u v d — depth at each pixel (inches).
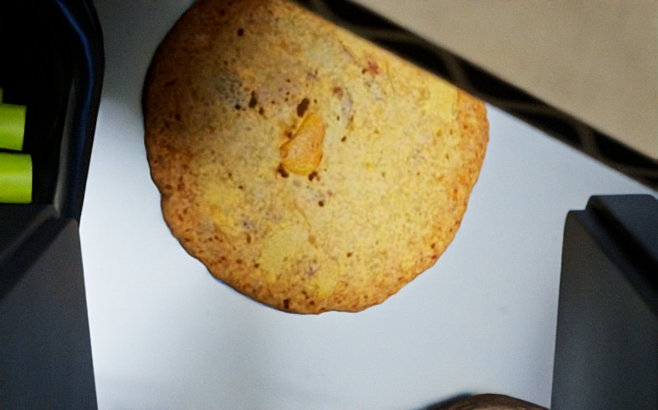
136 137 8.05
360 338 8.62
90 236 7.96
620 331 3.21
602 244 3.44
